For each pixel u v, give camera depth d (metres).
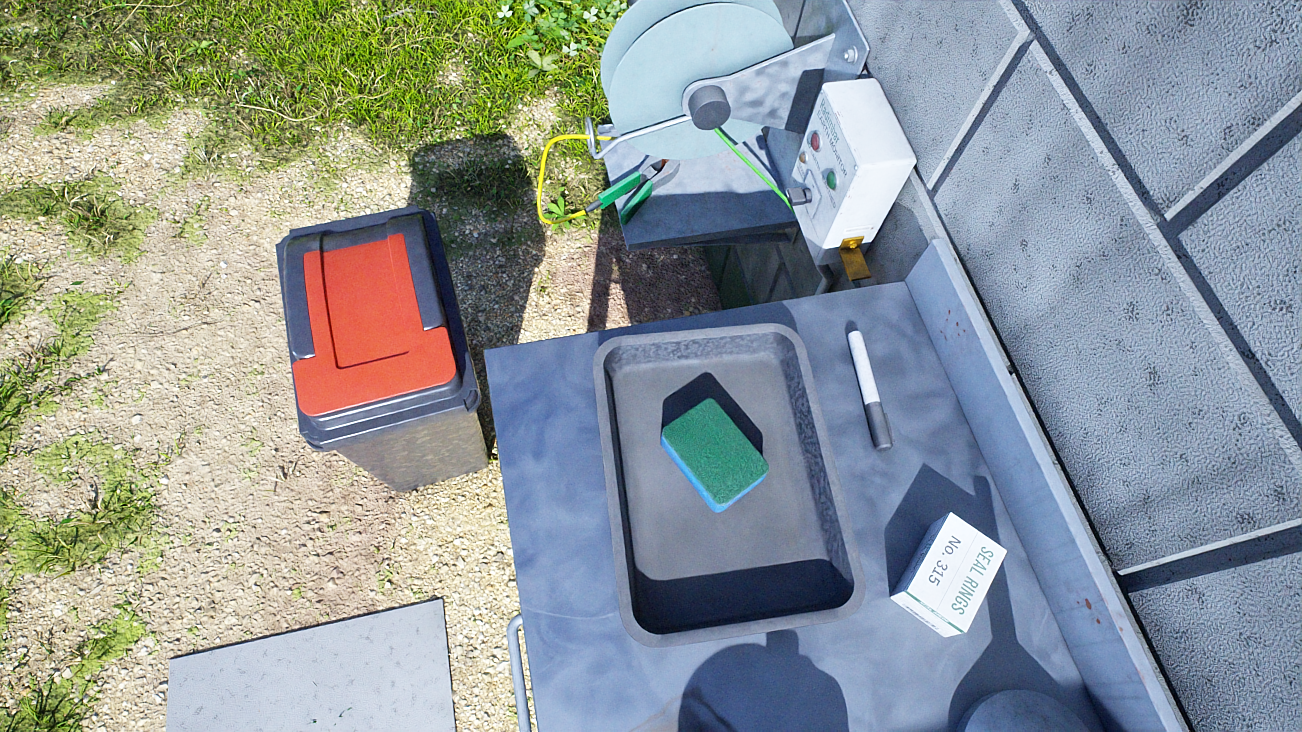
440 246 1.278
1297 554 0.475
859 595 0.626
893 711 0.624
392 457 1.297
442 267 1.259
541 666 0.614
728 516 0.684
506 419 0.711
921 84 0.798
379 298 1.155
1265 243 0.461
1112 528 0.634
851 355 0.782
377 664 1.361
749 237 1.231
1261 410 0.483
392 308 1.148
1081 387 0.641
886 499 0.711
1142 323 0.564
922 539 0.693
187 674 1.324
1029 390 0.710
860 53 0.906
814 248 0.979
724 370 0.754
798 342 0.736
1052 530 0.654
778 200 1.226
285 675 1.338
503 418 0.711
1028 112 0.646
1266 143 0.456
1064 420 0.669
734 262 1.623
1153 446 0.575
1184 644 0.579
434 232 1.290
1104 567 0.656
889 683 0.634
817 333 0.790
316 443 1.107
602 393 0.690
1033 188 0.656
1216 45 0.470
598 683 0.612
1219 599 0.540
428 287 1.166
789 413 0.737
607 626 0.633
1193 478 0.543
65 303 1.636
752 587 0.656
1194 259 0.511
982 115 0.717
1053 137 0.622
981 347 0.711
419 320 1.137
